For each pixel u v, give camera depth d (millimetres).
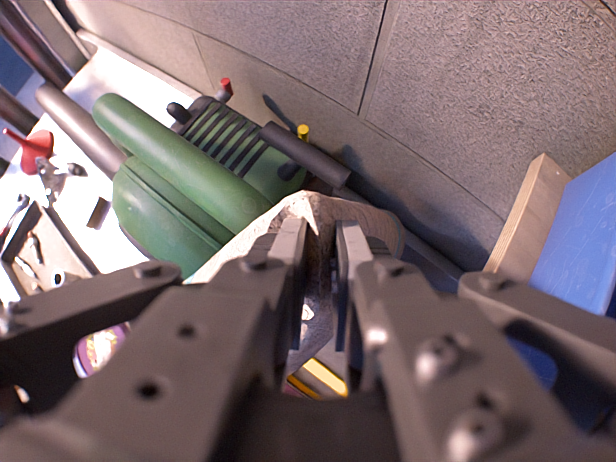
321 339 131
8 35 443
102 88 625
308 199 92
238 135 327
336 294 79
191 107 354
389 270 57
